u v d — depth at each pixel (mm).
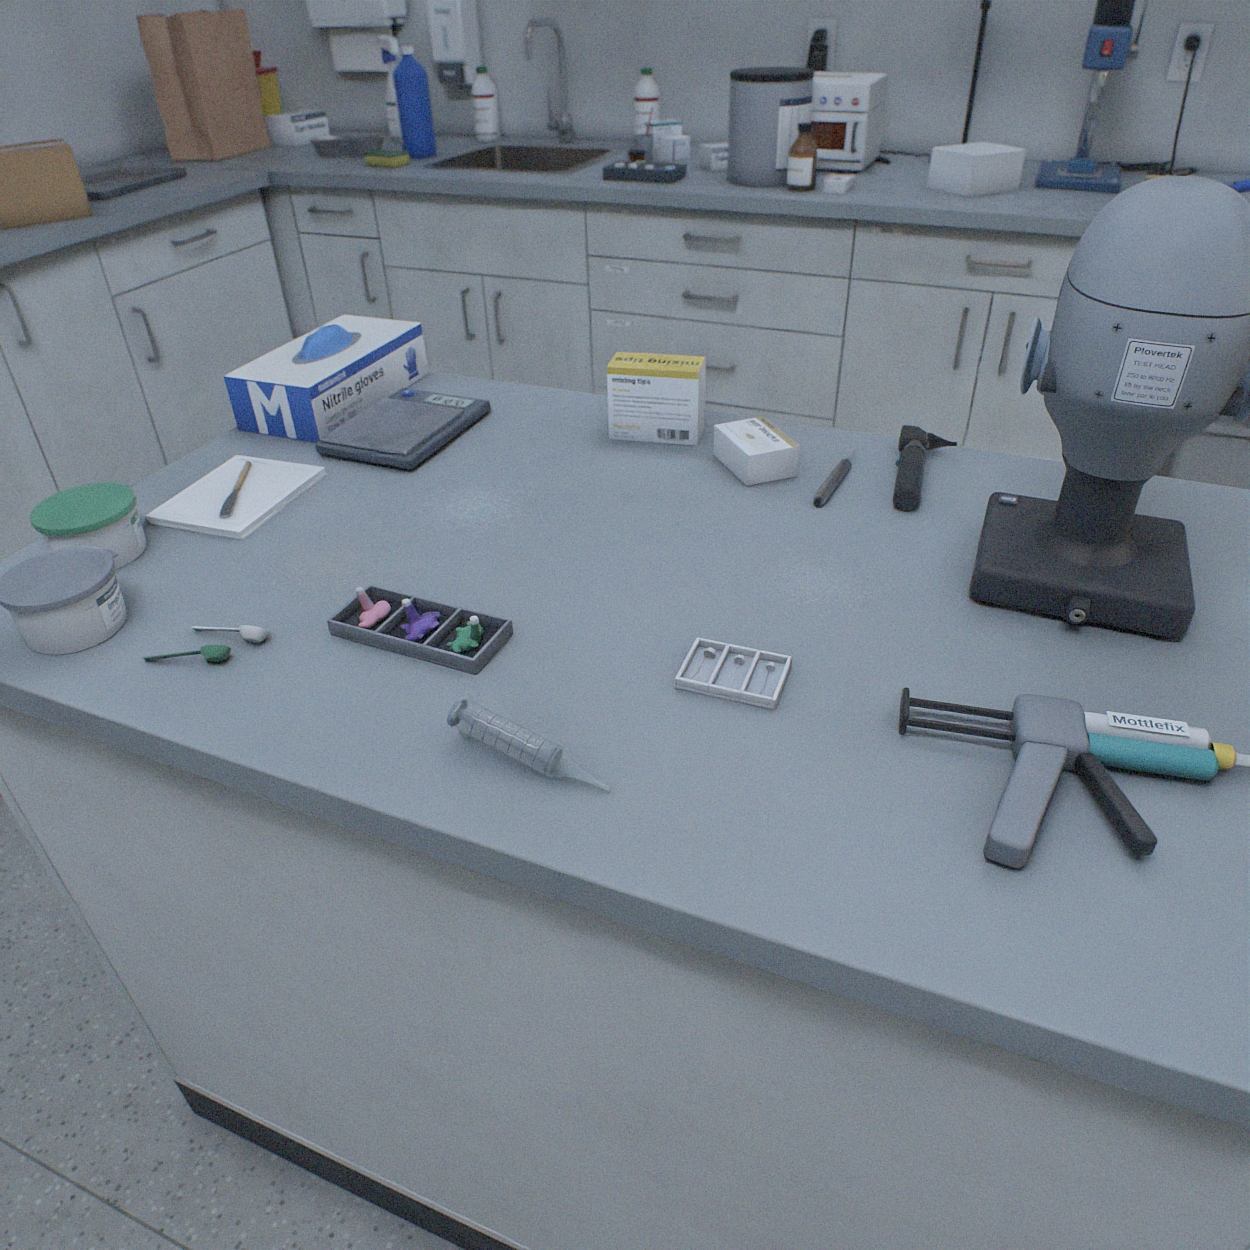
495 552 886
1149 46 2058
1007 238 1856
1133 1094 517
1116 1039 476
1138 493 748
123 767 788
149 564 885
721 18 2367
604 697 710
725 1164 755
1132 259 610
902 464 965
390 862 696
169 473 1045
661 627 781
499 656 754
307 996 904
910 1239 706
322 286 2583
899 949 524
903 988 510
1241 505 926
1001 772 634
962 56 2210
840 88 2053
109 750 781
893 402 2134
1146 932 527
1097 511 752
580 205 2167
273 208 2504
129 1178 1241
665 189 2050
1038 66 2161
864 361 2108
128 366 2182
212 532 928
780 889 560
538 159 2591
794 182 1994
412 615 771
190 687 732
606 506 954
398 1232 1183
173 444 2354
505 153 2618
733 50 2398
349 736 681
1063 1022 485
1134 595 735
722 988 617
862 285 2018
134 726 696
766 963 546
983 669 725
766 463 974
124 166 2553
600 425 1118
